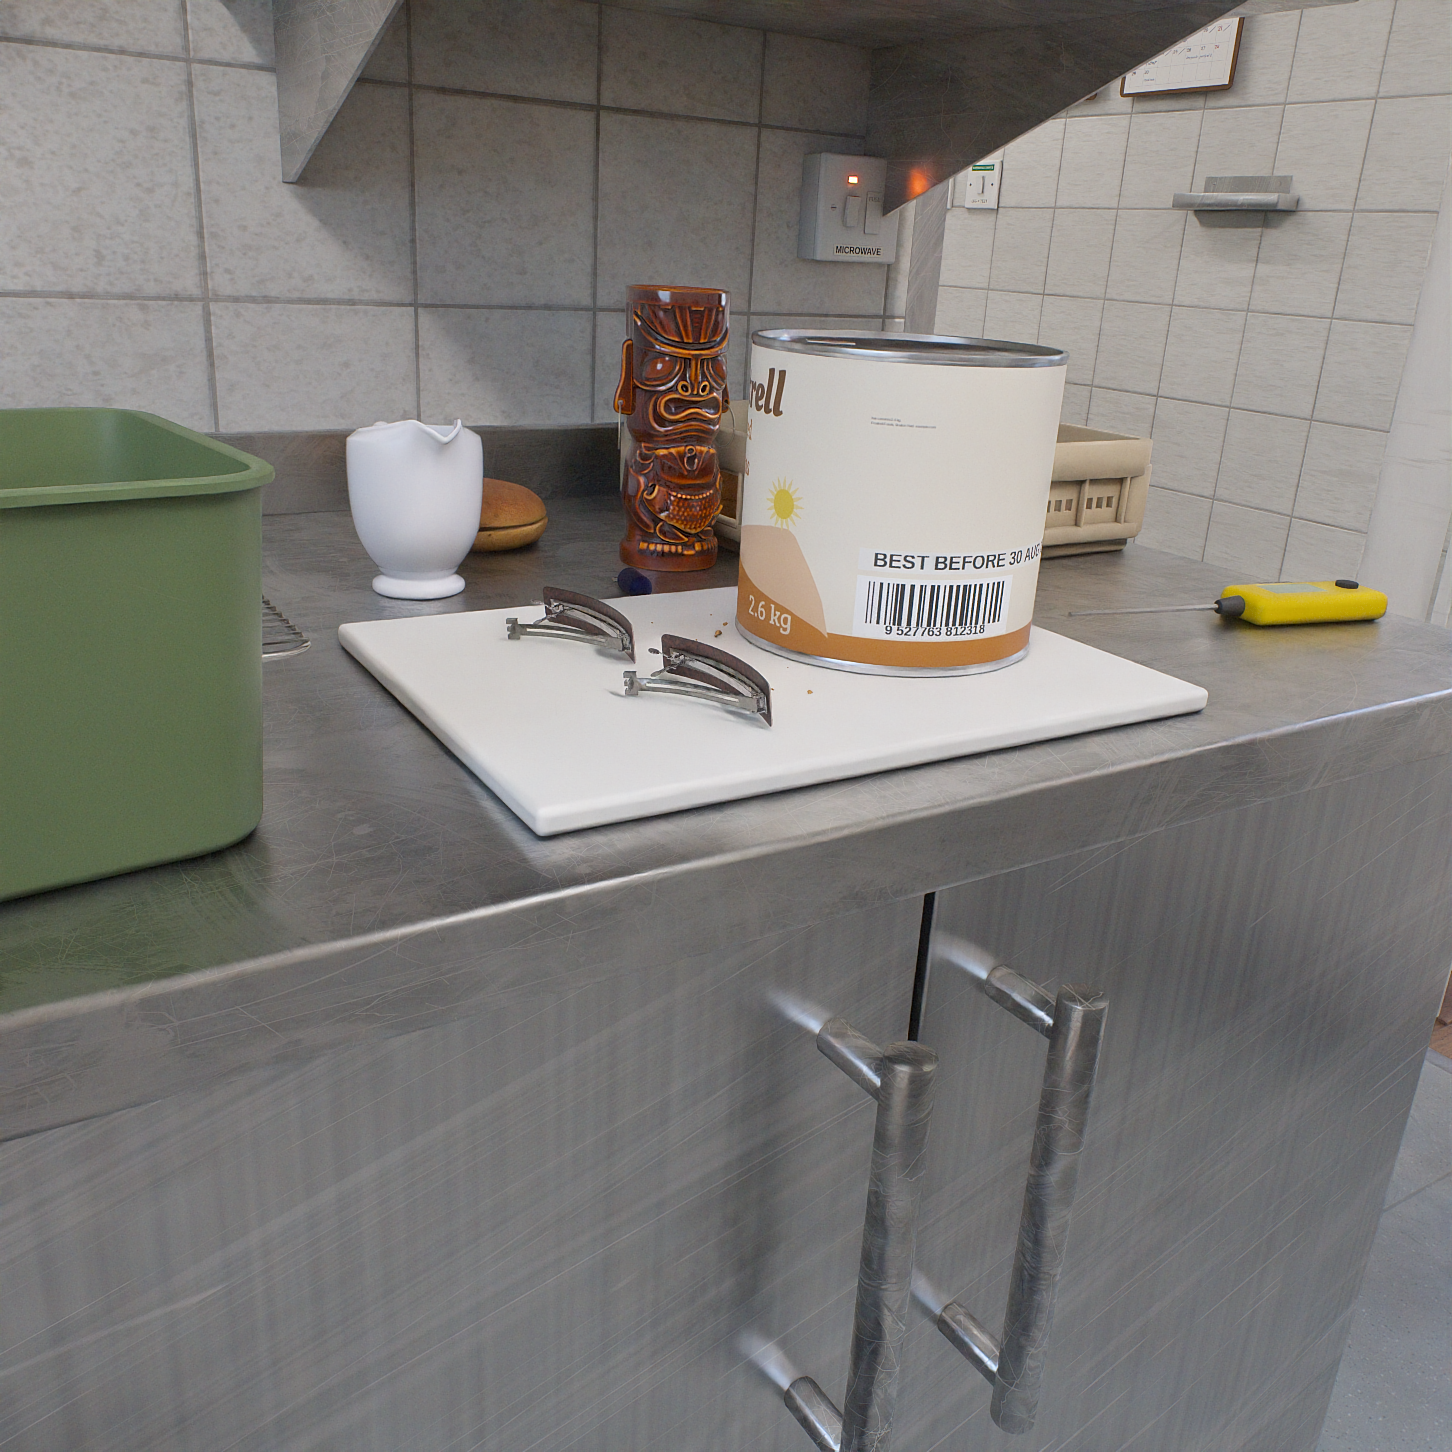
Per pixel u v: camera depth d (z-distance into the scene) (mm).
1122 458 964
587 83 1002
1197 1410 874
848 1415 572
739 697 561
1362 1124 869
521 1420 535
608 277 1061
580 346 1067
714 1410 600
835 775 535
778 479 636
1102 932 642
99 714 403
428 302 991
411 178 956
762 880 482
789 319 1165
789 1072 554
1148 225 2216
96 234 862
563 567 862
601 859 460
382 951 406
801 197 1130
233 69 874
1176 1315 814
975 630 638
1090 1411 794
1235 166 2062
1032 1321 612
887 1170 522
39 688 389
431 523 744
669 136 1051
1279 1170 826
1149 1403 833
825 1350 630
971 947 592
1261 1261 854
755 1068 542
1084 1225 721
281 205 915
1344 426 1969
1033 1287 606
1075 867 614
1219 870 680
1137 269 2248
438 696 576
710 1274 568
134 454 523
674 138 1054
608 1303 540
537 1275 514
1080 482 958
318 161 919
